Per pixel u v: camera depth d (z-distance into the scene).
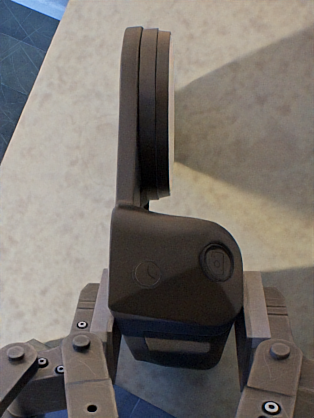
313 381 0.156
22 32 1.079
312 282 0.249
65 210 0.274
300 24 0.240
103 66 0.263
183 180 0.259
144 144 0.202
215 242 0.176
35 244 0.280
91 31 0.262
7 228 0.283
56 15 1.037
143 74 0.198
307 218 0.247
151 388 0.272
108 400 0.143
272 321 0.177
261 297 0.180
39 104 0.272
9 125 1.104
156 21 0.255
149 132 0.200
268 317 0.178
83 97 0.266
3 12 1.084
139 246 0.173
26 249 0.281
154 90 0.197
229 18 0.247
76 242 0.274
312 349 0.252
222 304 0.173
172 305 0.172
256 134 0.249
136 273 0.172
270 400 0.138
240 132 0.250
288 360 0.156
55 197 0.275
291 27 0.241
